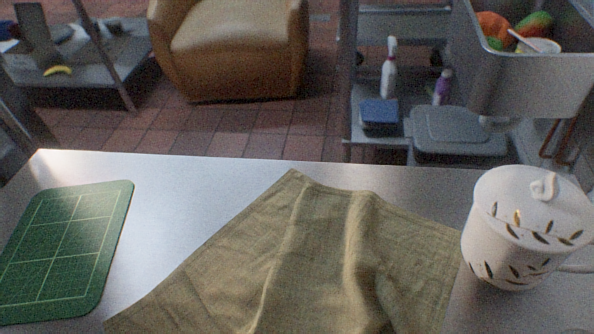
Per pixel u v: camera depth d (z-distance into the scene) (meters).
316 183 0.428
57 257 0.391
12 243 0.409
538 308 0.318
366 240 0.347
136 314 0.341
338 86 2.162
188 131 1.974
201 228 0.406
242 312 0.331
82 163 0.498
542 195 0.265
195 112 2.091
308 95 2.122
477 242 0.298
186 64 1.899
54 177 0.483
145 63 2.546
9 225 0.431
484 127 0.972
